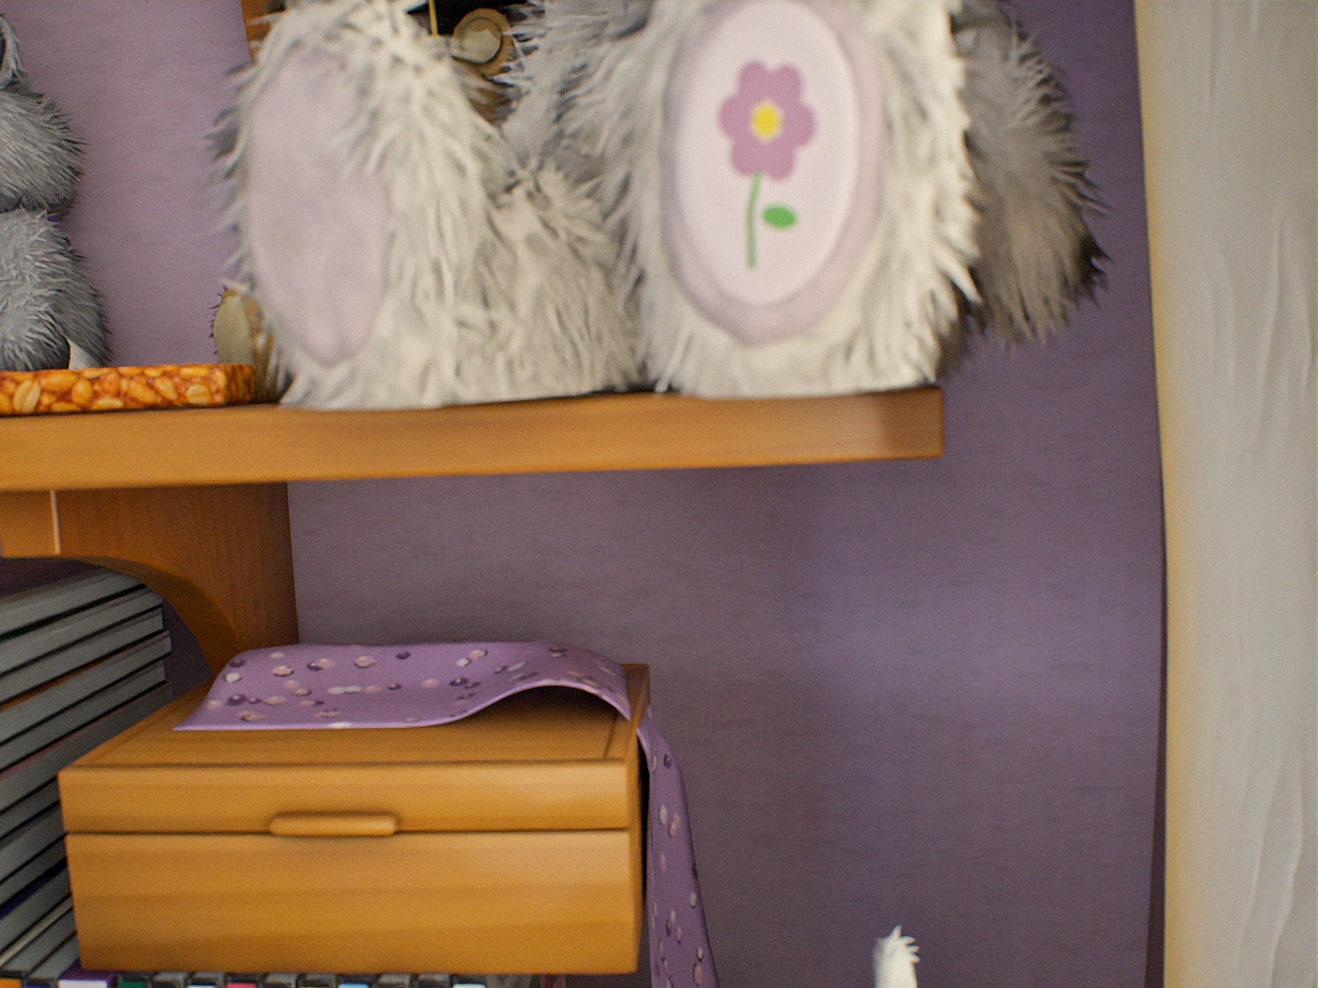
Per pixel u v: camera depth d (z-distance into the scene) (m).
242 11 0.461
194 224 0.519
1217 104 0.272
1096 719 0.524
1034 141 0.279
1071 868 0.532
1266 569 0.275
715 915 0.544
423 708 0.371
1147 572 0.515
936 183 0.198
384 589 0.534
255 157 0.240
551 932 0.319
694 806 0.538
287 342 0.248
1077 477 0.512
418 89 0.228
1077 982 0.539
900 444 0.296
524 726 0.350
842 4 0.190
